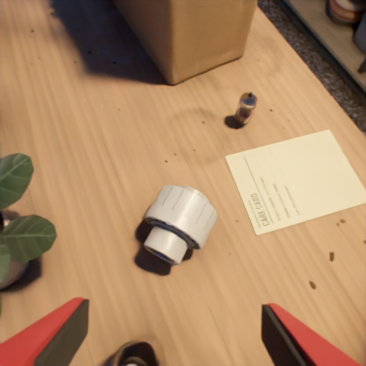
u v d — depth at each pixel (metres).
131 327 0.294
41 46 0.449
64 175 0.361
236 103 0.410
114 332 0.292
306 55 1.707
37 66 0.432
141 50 0.448
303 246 0.330
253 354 0.286
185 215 0.275
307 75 0.433
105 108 0.403
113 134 0.386
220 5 0.343
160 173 0.364
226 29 0.380
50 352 0.065
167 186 0.297
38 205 0.345
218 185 0.359
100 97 0.411
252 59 0.444
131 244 0.328
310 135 0.389
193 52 0.386
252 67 0.438
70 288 0.308
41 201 0.347
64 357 0.074
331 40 1.618
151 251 0.301
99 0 0.494
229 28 0.382
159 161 0.371
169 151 0.377
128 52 0.446
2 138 0.381
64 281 0.311
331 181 0.362
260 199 0.351
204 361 0.283
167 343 0.289
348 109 1.554
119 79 0.424
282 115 0.403
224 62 0.433
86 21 0.472
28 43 0.451
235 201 0.351
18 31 0.461
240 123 0.396
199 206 0.281
